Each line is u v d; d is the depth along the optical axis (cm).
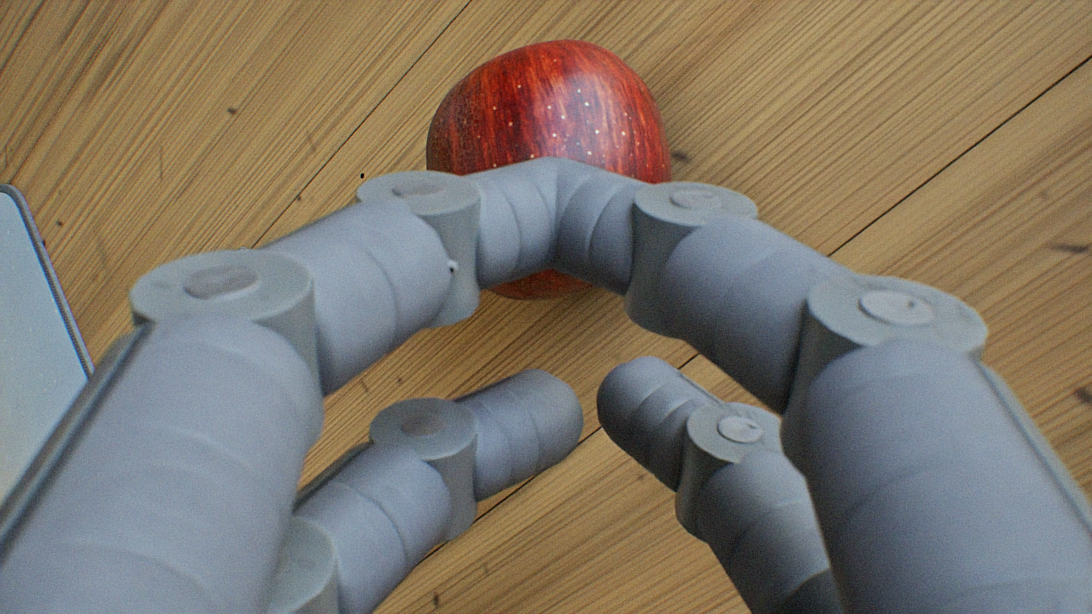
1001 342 21.5
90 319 41.4
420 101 31.0
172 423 8.0
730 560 14.7
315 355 11.0
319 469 33.5
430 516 14.8
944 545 7.2
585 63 22.0
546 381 17.5
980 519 7.3
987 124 21.6
